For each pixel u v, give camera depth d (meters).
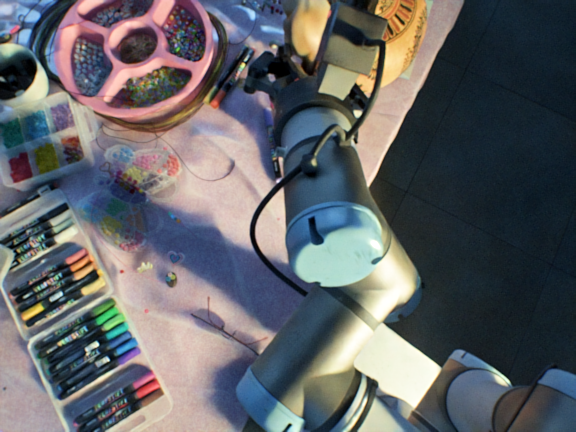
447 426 0.496
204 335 0.610
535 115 1.514
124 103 0.687
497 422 0.353
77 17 0.692
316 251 0.228
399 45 0.515
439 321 1.350
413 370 0.694
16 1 0.733
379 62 0.243
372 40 0.261
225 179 0.663
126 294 0.622
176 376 0.597
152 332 0.610
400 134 1.492
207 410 0.587
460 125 1.502
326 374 0.281
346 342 0.284
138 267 0.631
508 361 1.324
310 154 0.247
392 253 0.280
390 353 0.699
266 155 0.672
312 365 0.278
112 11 0.724
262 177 0.664
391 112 0.691
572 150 1.485
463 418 0.459
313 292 0.307
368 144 0.678
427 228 1.417
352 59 0.288
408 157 1.473
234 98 0.694
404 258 0.299
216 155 0.671
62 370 0.586
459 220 1.424
